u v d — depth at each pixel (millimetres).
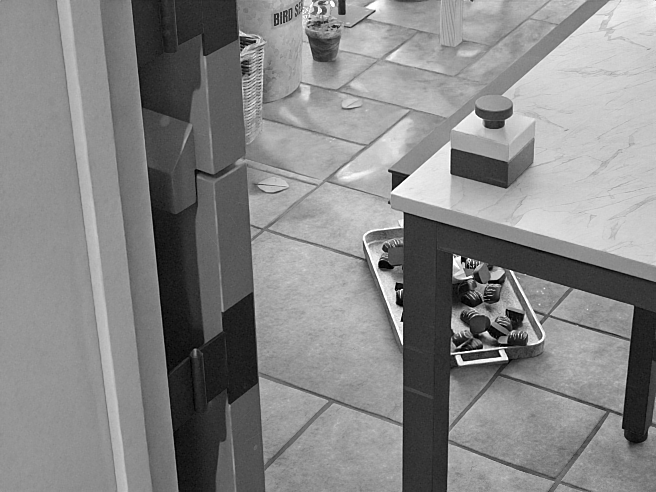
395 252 3070
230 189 1257
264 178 3443
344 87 3851
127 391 1188
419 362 1683
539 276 1539
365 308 2975
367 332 2903
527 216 1532
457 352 2787
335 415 2683
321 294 3022
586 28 1938
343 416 2680
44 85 1024
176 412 1285
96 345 1156
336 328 2917
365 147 3567
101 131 1072
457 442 2611
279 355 2845
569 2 4298
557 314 2941
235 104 1228
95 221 1095
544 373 2776
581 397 2711
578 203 1552
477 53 4009
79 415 1161
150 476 1252
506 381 2758
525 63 1857
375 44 4075
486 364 2765
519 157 1588
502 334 2836
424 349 1670
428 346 1665
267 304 2995
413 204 1570
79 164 1074
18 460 1109
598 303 2971
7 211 1025
